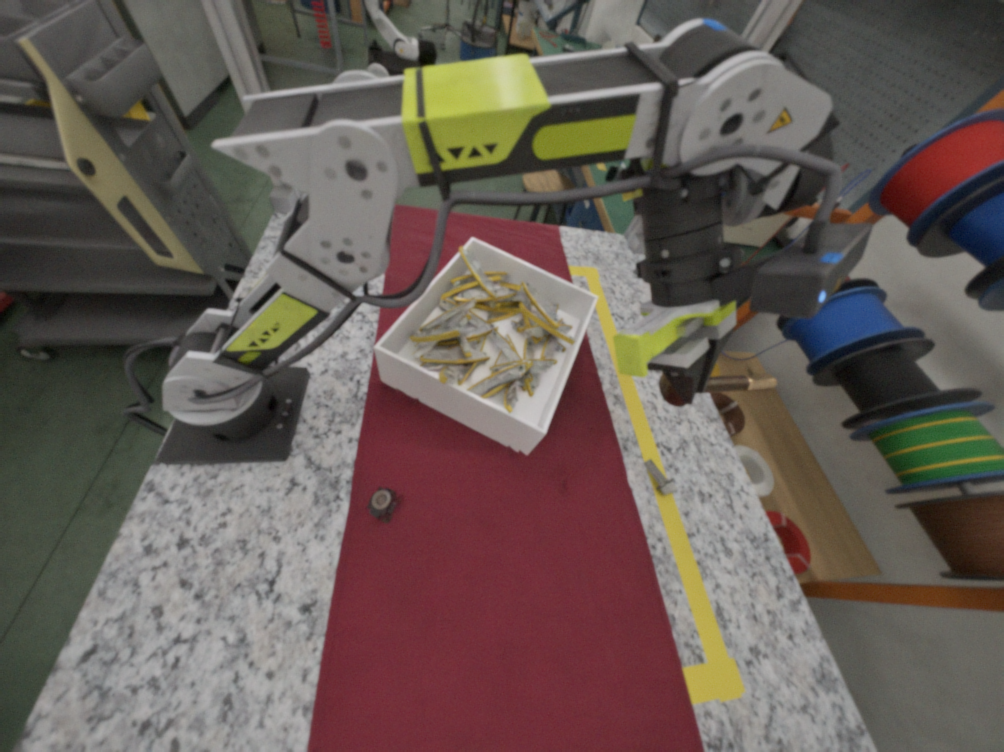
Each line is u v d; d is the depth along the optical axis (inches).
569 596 16.51
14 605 35.73
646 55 7.14
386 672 13.73
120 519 41.32
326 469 17.47
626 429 22.49
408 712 13.23
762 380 14.51
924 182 24.67
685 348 10.47
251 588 14.34
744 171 8.68
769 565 19.38
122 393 49.14
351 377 20.57
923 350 28.02
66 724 11.48
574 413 22.33
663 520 19.57
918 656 34.41
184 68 82.48
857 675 39.14
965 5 32.82
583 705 14.39
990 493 21.15
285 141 6.41
